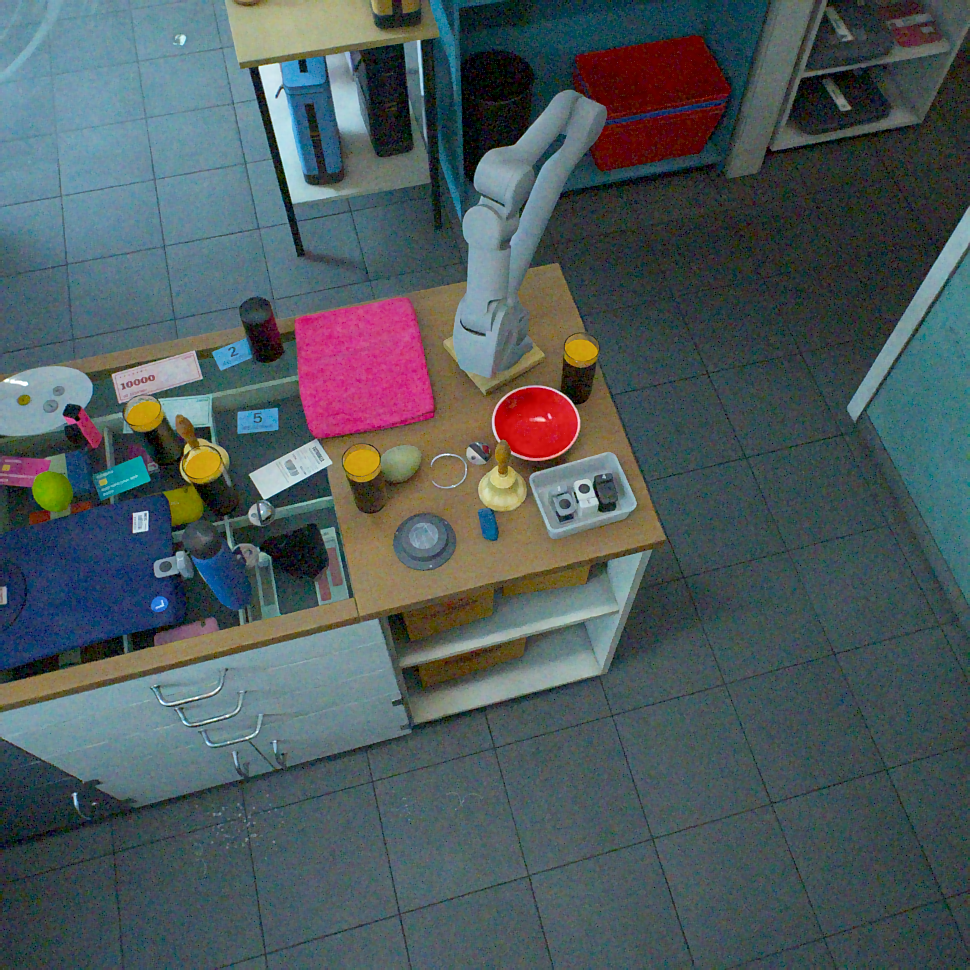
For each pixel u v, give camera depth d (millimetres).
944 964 2151
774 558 2614
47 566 1551
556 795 2306
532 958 2138
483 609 1922
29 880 2191
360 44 2456
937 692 2447
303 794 2294
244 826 2256
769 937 2169
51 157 3260
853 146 3371
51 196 3176
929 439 2489
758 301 3033
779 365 2918
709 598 2554
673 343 2948
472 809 2286
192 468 1530
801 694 2436
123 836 2240
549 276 1886
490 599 1885
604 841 2258
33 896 2175
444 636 1947
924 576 2598
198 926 2154
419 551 1575
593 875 2223
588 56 3071
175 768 2002
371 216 3166
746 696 2430
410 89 3457
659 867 2234
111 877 2198
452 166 3058
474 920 2172
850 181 3290
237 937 2145
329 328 1793
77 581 1540
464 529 1622
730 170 3251
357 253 3090
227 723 1839
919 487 2586
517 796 2302
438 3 2650
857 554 2625
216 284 3017
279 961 2124
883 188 3278
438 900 2190
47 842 2230
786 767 2349
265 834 2249
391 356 1761
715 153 3236
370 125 2919
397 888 2200
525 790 2310
